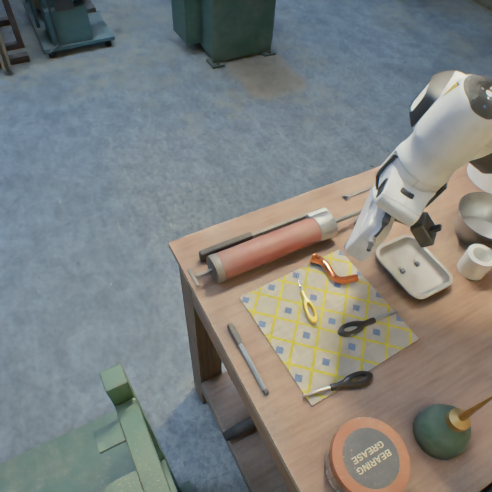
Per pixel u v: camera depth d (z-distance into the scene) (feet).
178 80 9.156
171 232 6.540
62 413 4.828
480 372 2.437
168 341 5.436
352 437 1.919
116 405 1.898
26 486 4.279
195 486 4.440
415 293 2.743
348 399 2.310
